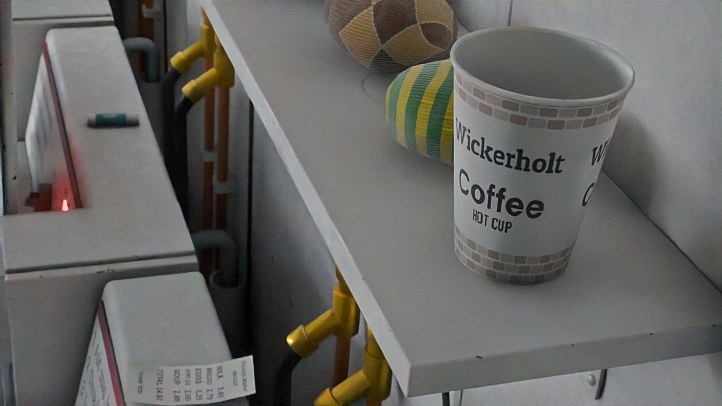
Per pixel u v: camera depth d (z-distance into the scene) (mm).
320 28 876
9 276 1240
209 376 1129
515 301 591
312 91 782
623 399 722
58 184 1559
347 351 1219
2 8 1224
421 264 613
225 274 1697
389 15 779
